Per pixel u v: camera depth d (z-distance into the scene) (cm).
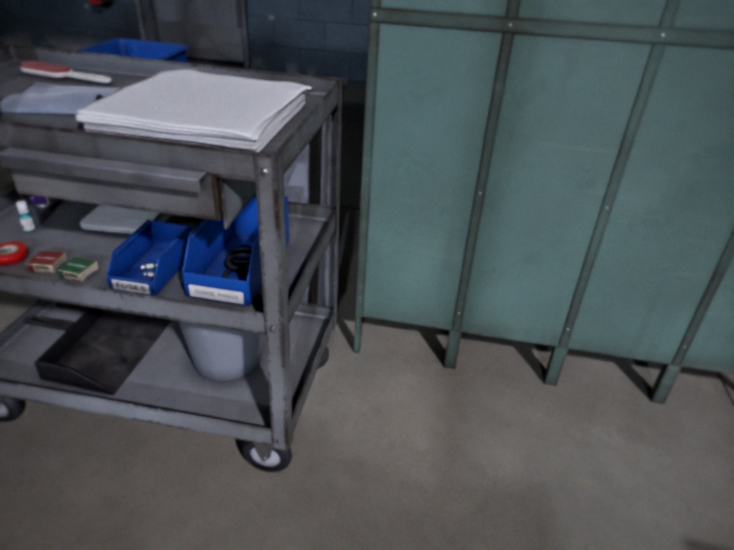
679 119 126.2
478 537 131.1
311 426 155.9
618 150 132.2
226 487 139.0
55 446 147.2
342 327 192.1
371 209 152.6
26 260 128.7
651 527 135.4
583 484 144.4
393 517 134.2
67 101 113.2
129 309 116.0
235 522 131.5
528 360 182.4
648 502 141.0
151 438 150.4
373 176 147.4
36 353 151.2
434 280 161.0
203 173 94.9
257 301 119.6
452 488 141.5
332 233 146.0
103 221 141.9
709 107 123.9
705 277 145.0
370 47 130.1
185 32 468.6
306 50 442.2
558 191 140.1
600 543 131.4
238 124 101.1
